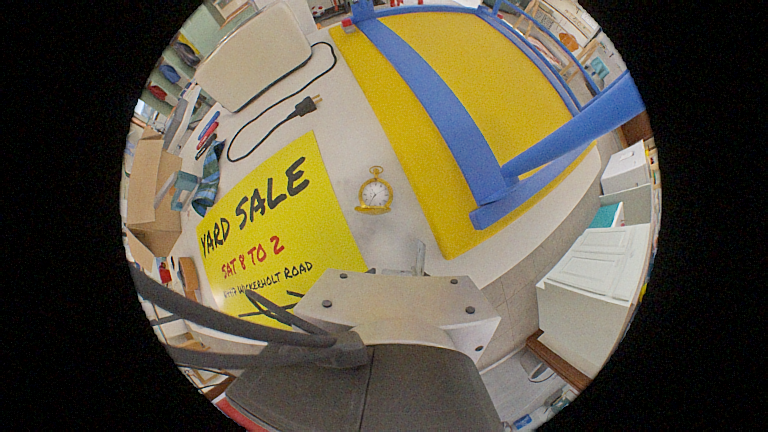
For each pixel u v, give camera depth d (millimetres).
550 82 239
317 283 107
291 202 244
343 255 231
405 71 239
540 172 192
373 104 243
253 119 273
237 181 261
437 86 232
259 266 233
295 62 263
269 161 257
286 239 237
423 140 229
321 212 240
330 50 296
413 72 238
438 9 278
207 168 255
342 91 272
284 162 254
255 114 282
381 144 254
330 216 239
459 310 84
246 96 258
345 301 92
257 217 244
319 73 285
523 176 216
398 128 233
